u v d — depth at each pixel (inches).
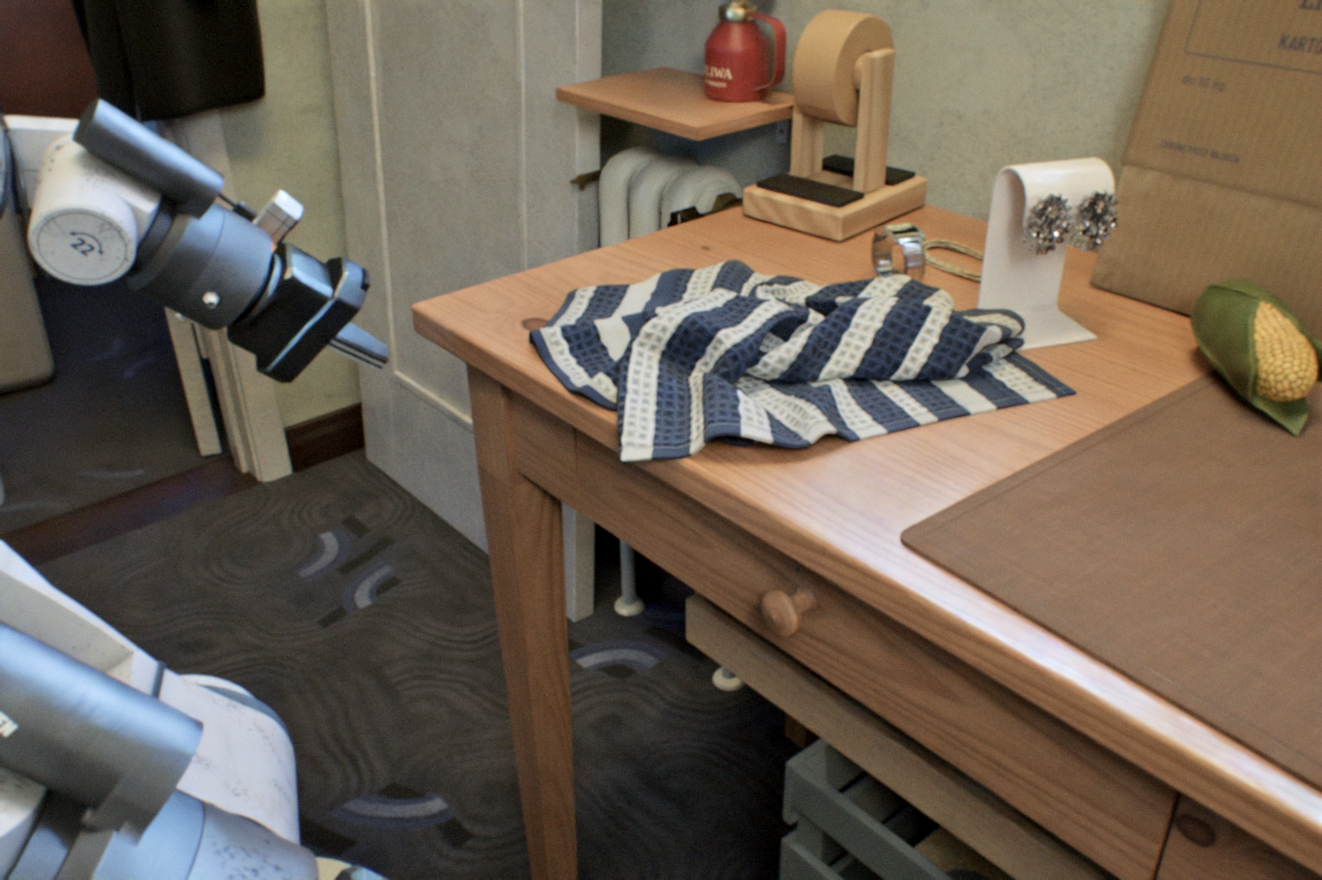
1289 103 33.12
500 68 60.47
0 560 26.07
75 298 116.46
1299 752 19.76
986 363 32.92
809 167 45.36
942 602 23.74
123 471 86.56
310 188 79.13
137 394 97.60
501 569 42.38
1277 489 27.06
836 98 41.39
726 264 38.81
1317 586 23.80
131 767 12.74
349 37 71.28
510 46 59.25
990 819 30.41
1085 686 21.48
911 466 28.47
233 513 81.30
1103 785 23.74
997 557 24.84
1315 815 18.74
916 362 31.72
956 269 39.42
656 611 70.99
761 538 27.42
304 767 60.04
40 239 30.01
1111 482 27.43
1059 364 33.33
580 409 31.79
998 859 30.70
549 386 32.72
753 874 53.76
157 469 86.75
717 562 31.83
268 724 30.14
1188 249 35.71
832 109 41.75
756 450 29.26
